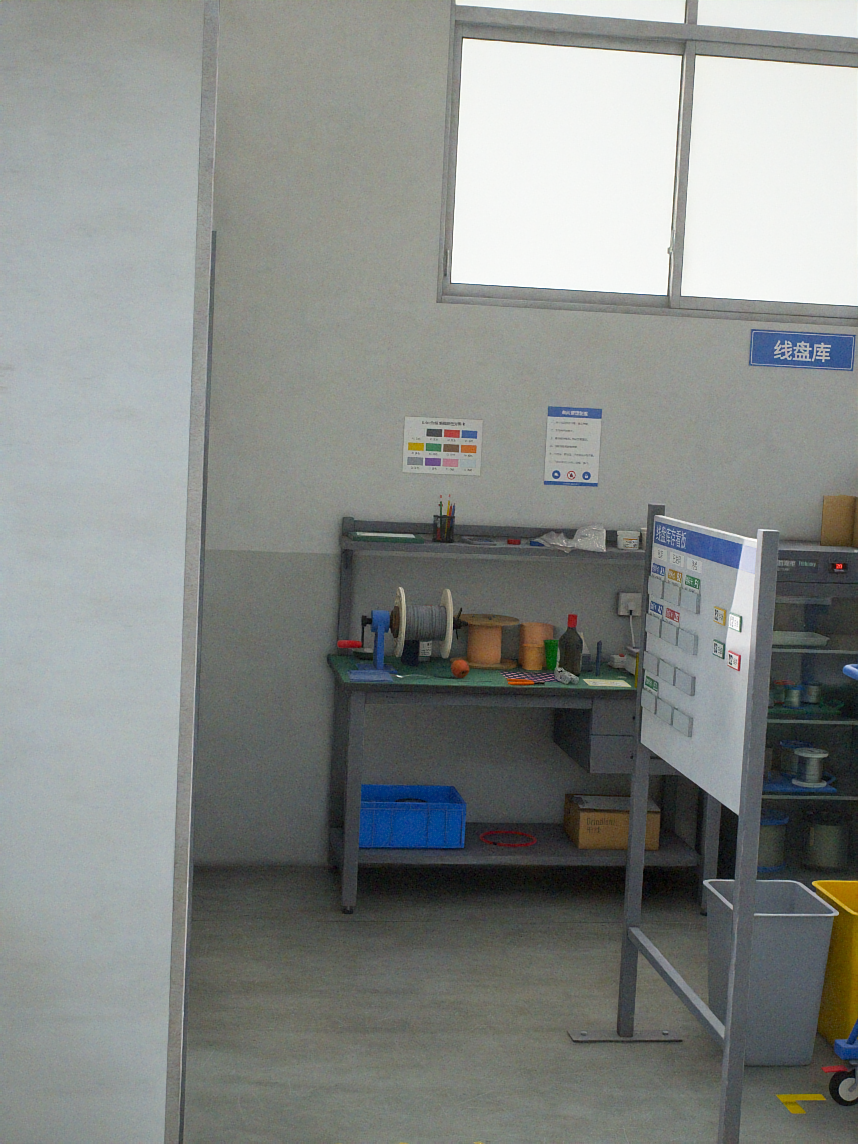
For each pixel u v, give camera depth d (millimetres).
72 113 3442
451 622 6273
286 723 6713
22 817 3566
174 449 3536
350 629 6712
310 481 6633
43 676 3544
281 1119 4408
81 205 3462
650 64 6823
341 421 6627
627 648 6533
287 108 6482
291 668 6695
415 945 5871
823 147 6922
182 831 3615
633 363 6767
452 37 6650
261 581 6645
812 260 6962
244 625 6652
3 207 3441
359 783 6142
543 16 6691
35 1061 3621
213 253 3567
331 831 6653
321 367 6596
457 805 6378
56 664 3545
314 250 6548
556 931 6106
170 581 3561
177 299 3507
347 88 6506
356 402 6628
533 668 6555
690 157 6850
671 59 6833
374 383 6631
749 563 4119
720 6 6823
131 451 3524
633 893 5044
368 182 6552
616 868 6963
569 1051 4971
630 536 6650
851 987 4950
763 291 6946
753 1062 4921
